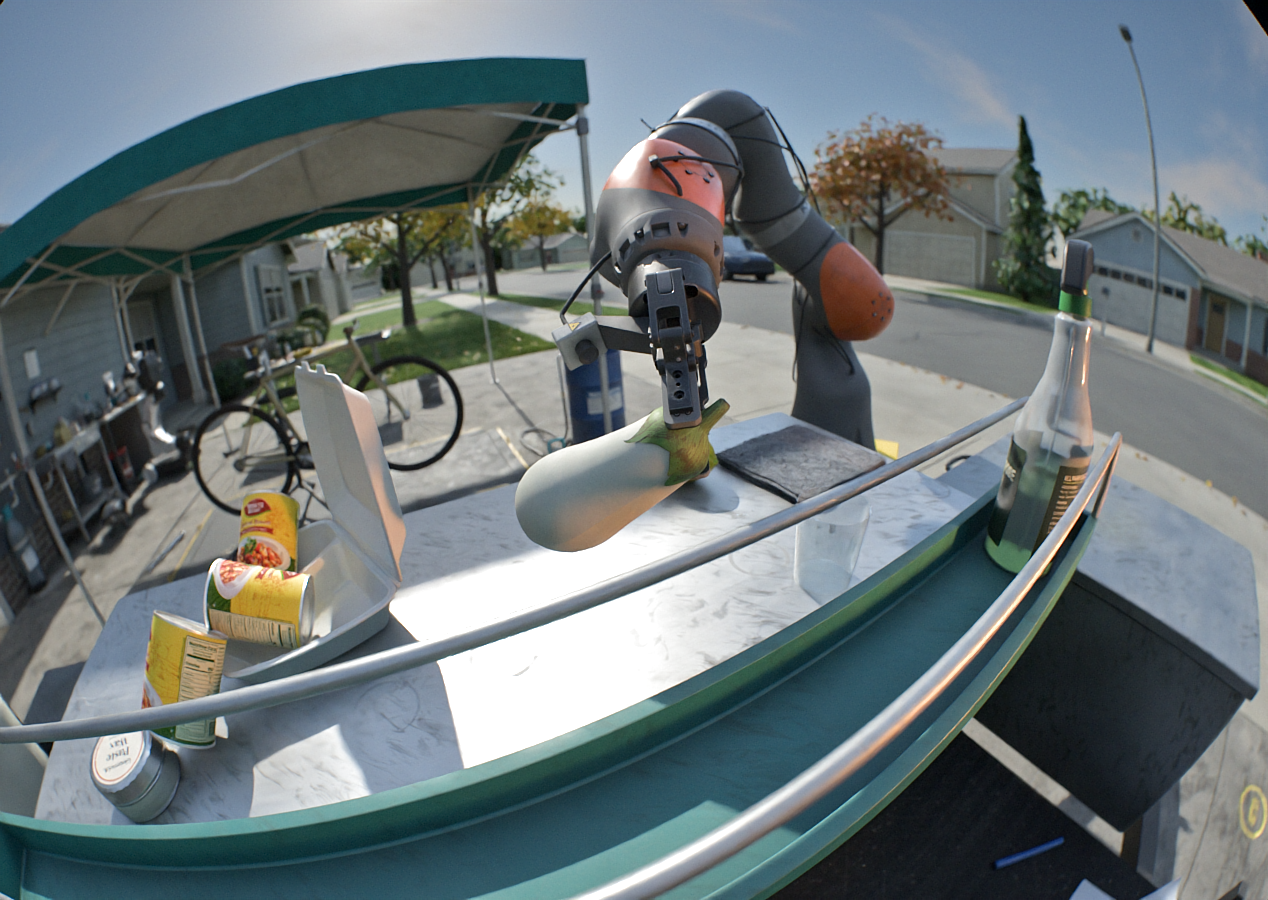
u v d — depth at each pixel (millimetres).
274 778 255
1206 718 204
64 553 1153
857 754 116
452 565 517
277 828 163
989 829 416
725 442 770
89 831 96
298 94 1149
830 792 219
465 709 337
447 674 371
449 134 2623
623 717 247
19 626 1212
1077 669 434
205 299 6587
